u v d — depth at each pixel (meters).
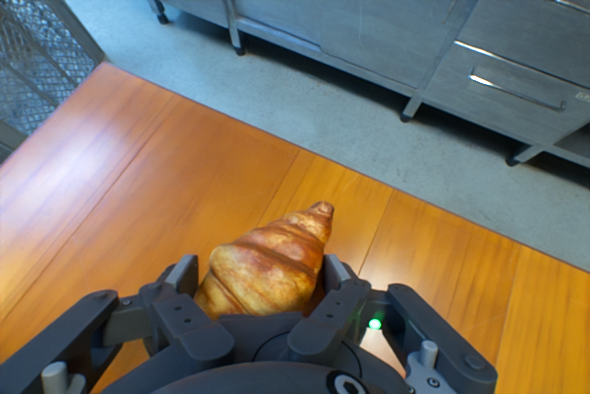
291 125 1.133
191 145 0.217
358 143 1.118
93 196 0.201
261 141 0.221
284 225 0.171
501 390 0.171
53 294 0.178
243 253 0.152
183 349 0.076
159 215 0.198
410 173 1.084
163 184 0.206
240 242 0.163
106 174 0.207
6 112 1.091
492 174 1.098
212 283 0.155
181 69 1.203
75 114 0.222
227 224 0.198
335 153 1.099
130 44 1.236
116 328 0.110
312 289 0.159
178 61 1.216
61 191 0.201
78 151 0.212
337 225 0.201
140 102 0.228
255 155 0.217
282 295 0.145
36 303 0.176
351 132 1.134
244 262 0.148
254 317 0.105
